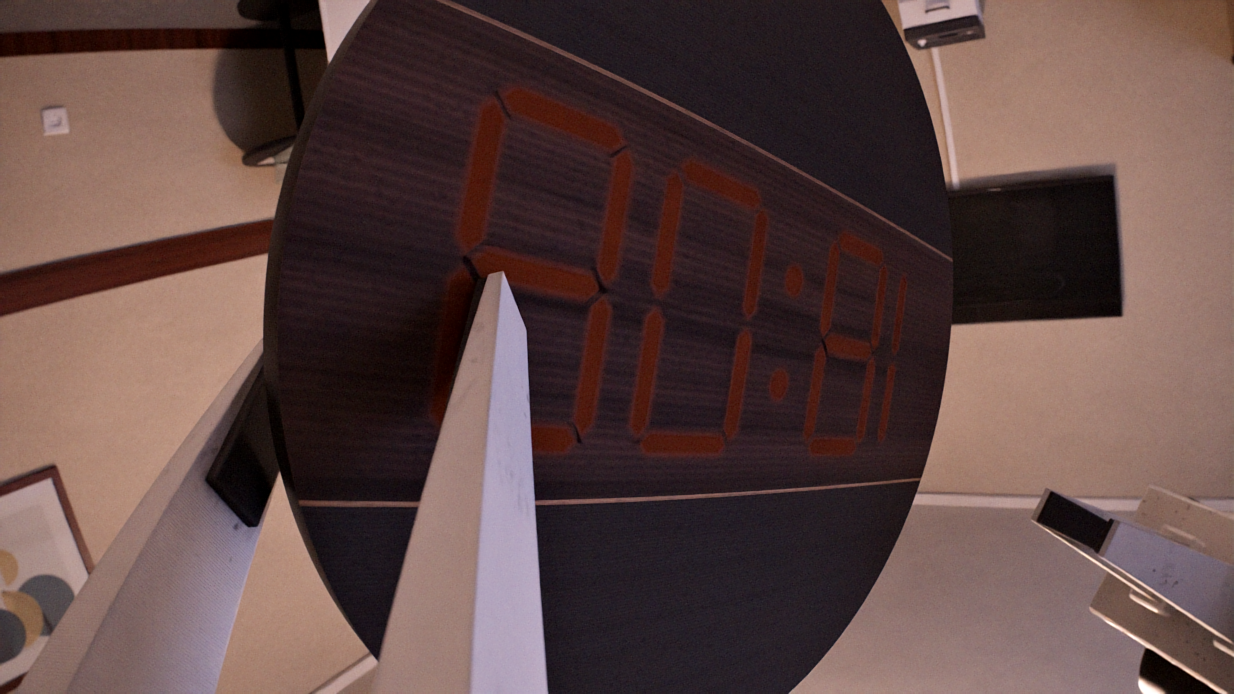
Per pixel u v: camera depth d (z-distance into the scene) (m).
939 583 2.399
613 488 0.118
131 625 0.060
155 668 0.062
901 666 2.013
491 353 0.080
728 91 0.128
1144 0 2.002
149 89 1.933
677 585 0.132
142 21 1.840
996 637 2.011
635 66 0.113
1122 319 2.360
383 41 0.084
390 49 0.085
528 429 0.088
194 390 2.072
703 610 0.139
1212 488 2.263
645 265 0.118
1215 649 0.187
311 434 0.083
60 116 1.686
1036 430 2.669
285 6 2.065
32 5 1.451
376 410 0.089
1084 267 2.347
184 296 2.054
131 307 1.901
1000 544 2.533
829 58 0.151
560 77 0.103
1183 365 2.251
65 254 1.725
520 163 0.100
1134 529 0.156
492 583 0.057
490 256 0.098
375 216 0.086
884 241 0.174
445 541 0.057
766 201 0.139
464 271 0.096
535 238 0.103
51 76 1.660
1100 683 1.658
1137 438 2.419
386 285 0.088
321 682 2.369
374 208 0.086
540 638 0.067
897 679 1.958
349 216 0.084
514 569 0.065
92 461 1.771
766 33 0.135
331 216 0.082
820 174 0.151
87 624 0.057
